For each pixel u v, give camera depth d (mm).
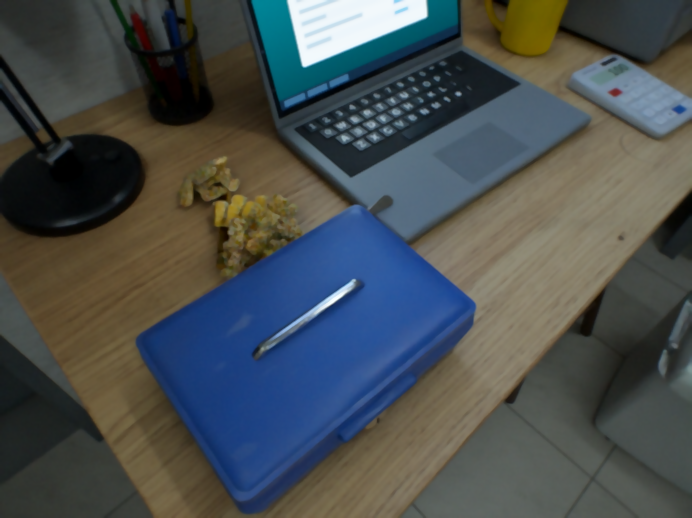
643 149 592
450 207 504
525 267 477
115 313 436
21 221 480
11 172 519
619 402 1029
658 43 676
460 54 689
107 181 512
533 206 529
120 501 1019
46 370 848
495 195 538
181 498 344
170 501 342
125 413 380
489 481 1058
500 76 656
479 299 452
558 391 1188
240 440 298
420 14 636
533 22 679
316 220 510
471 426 379
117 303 442
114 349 414
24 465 1060
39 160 491
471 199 518
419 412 385
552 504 1032
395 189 518
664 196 542
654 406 947
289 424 305
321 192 536
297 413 309
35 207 488
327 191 537
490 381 402
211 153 572
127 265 469
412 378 345
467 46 735
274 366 329
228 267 422
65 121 604
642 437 1024
